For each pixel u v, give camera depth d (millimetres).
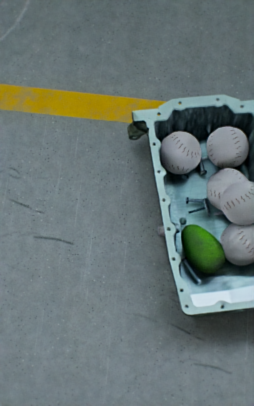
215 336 1904
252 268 1951
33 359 1864
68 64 2150
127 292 1932
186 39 2196
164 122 1986
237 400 1853
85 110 2102
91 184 2028
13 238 1967
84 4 2220
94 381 1853
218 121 2034
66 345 1879
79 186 2025
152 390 1852
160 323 1909
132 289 1936
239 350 1895
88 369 1862
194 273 1928
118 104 2113
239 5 2244
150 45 2183
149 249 1974
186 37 2198
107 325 1901
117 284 1938
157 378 1862
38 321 1896
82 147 2064
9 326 1889
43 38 2175
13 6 2207
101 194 2020
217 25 2217
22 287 1924
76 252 1962
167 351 1886
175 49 2183
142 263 1960
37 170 2035
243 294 1933
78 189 2022
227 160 1989
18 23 2188
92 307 1915
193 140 1990
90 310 1912
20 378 1847
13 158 2044
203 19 2222
